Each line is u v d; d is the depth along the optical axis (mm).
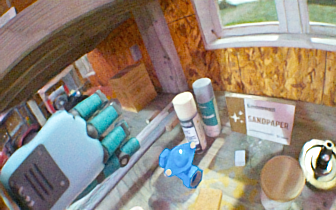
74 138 88
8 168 51
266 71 580
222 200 380
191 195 428
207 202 365
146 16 752
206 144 549
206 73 821
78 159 87
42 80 858
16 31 169
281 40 450
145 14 746
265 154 430
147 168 578
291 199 231
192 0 592
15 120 5879
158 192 476
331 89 391
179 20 714
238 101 467
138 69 936
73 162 84
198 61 806
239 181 403
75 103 1800
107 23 711
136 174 572
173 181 491
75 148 87
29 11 180
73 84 4700
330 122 374
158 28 757
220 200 367
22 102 795
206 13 667
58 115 86
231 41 611
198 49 757
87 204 498
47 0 207
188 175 416
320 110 436
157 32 780
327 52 340
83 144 92
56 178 72
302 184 238
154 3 688
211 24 709
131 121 927
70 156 83
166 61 880
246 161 443
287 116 368
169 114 782
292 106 340
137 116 947
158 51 871
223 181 425
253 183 379
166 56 854
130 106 997
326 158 245
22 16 169
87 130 99
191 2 602
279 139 429
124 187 538
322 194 247
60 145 80
